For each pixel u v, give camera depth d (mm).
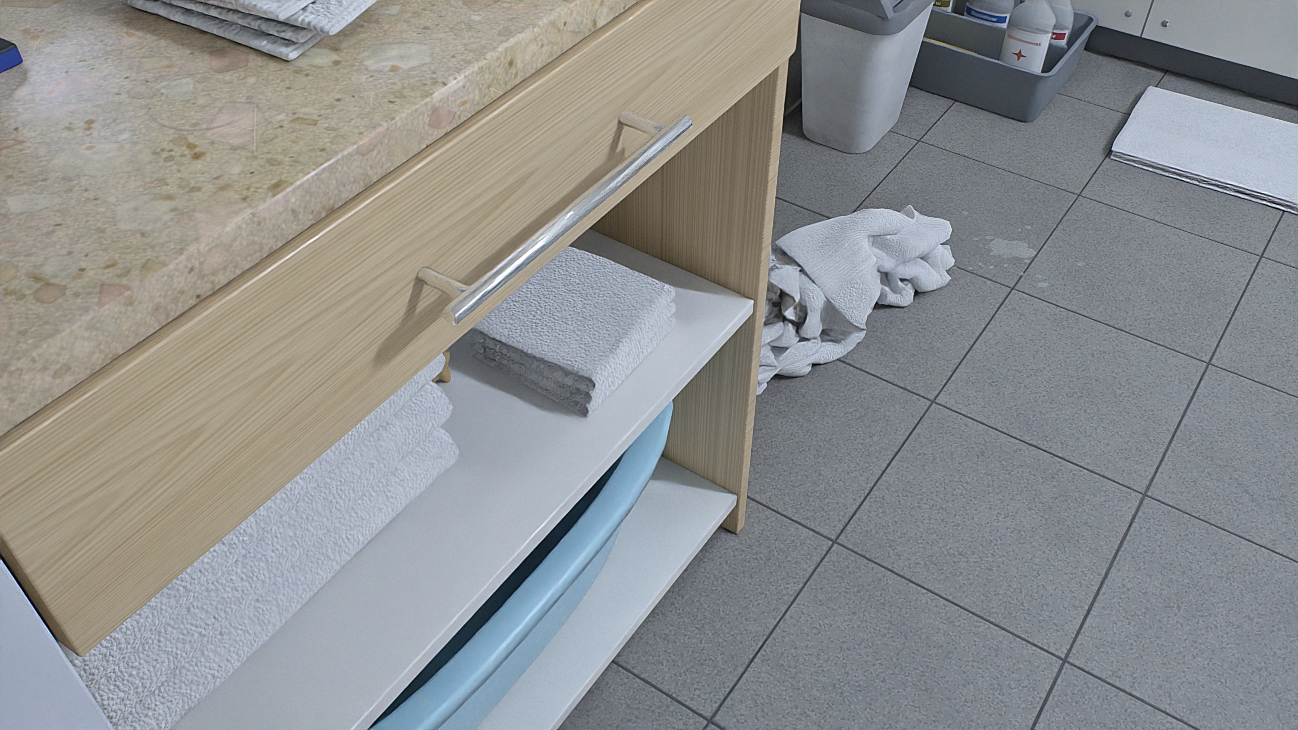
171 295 518
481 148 660
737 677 1324
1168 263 1858
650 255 1242
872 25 1862
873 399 1641
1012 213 1954
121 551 551
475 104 646
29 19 666
